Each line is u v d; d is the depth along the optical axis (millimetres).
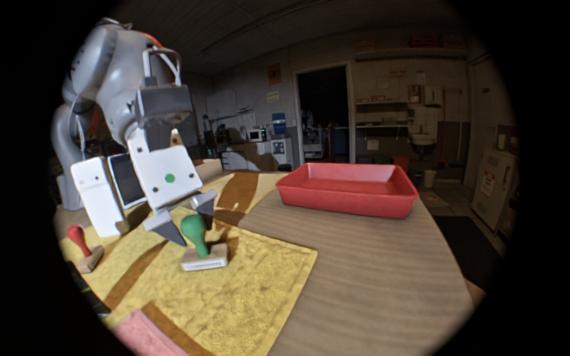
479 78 1246
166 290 135
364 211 255
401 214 224
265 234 245
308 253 191
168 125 136
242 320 111
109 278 129
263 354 81
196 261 164
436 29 1468
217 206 355
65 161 318
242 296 137
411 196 205
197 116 3425
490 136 1233
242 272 168
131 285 130
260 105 3297
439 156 2058
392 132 2339
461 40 1200
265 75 3041
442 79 1711
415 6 1199
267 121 3288
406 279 128
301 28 2071
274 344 92
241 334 98
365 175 403
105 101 127
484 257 679
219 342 89
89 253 139
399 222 224
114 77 123
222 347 85
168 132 144
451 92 1698
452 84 1651
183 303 122
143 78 95
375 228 223
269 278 158
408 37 1745
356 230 227
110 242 204
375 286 132
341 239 214
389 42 1915
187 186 163
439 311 81
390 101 2006
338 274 157
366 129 2522
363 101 2226
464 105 1641
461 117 1685
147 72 97
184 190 159
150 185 137
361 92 2381
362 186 378
